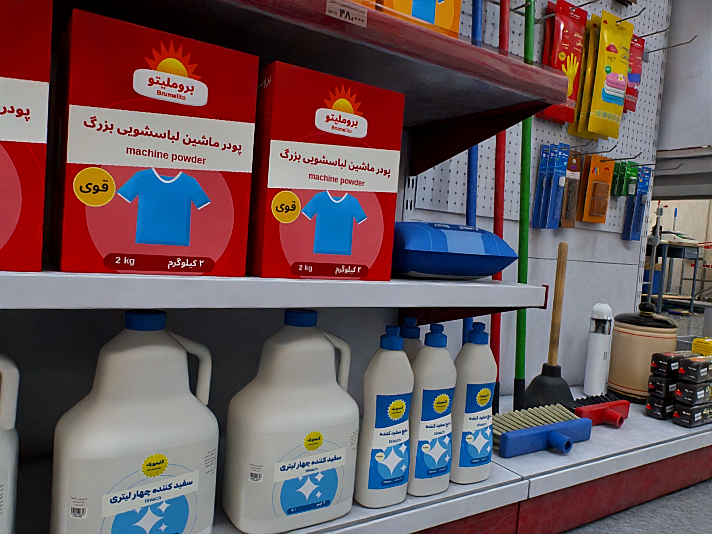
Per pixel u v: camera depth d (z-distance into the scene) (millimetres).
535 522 1000
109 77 566
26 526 695
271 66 670
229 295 626
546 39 1440
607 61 1469
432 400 853
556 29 1416
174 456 636
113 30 564
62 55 622
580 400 1317
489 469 943
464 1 1296
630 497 1171
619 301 1761
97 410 611
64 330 899
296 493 726
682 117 1732
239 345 1068
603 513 1119
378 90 743
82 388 922
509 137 1416
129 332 643
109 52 564
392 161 766
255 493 704
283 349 733
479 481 928
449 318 1129
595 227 1649
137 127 584
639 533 1078
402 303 764
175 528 644
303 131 688
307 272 708
